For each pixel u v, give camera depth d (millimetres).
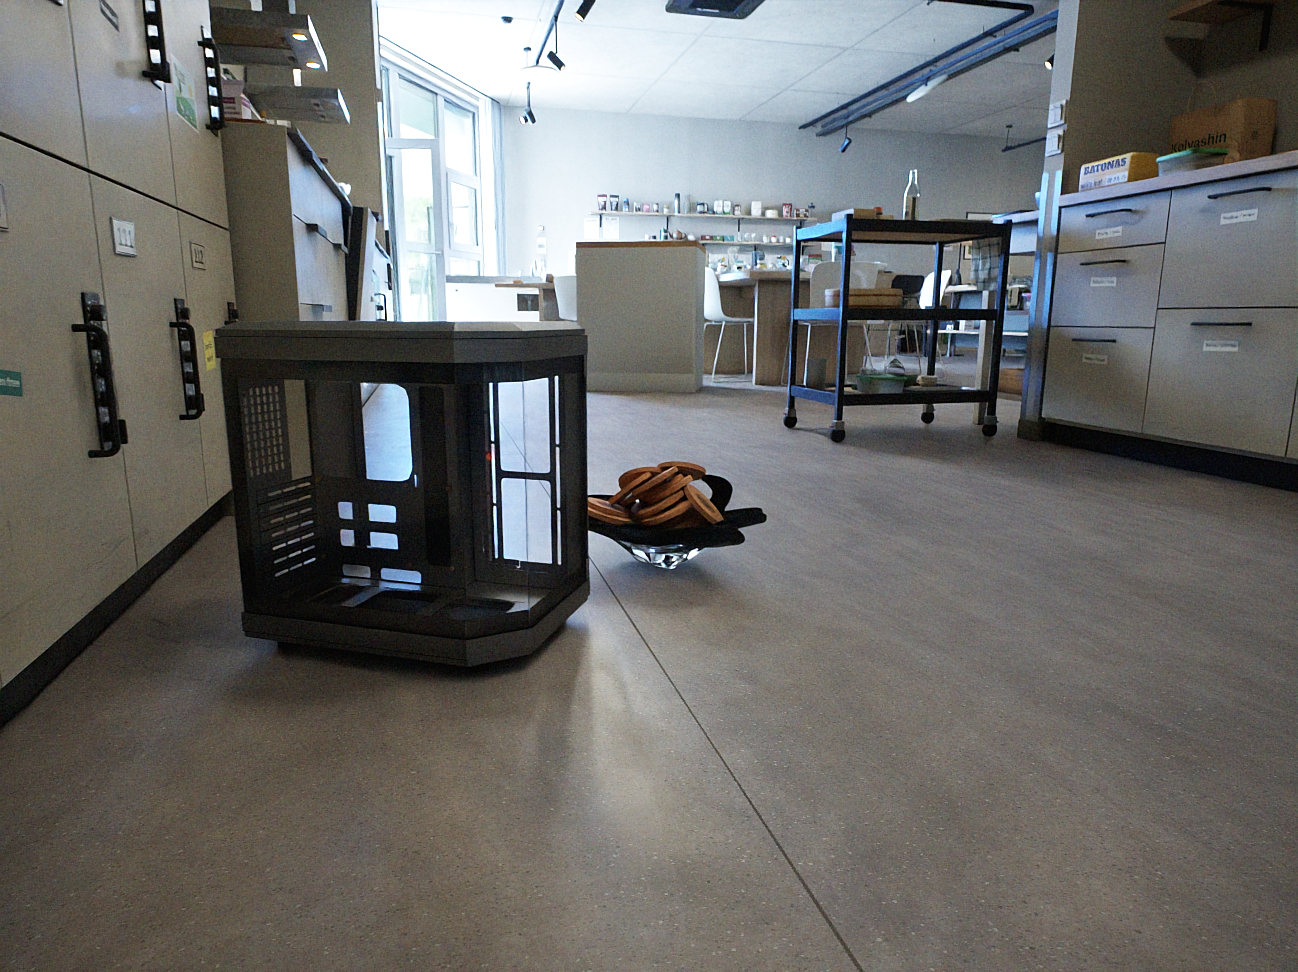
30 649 881
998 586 1458
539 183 10272
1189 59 3013
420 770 862
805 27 7284
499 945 623
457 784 837
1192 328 2461
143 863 715
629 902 669
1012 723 966
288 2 4371
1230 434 2358
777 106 10015
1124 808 799
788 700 1022
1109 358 2768
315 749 904
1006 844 744
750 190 10945
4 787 829
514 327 1024
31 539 894
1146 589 1444
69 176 1032
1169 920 651
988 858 725
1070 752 902
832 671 1106
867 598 1394
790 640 1212
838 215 3130
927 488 2292
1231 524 1901
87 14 1112
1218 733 944
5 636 832
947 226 3061
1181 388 2506
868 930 639
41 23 974
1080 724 964
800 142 10986
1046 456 2826
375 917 651
